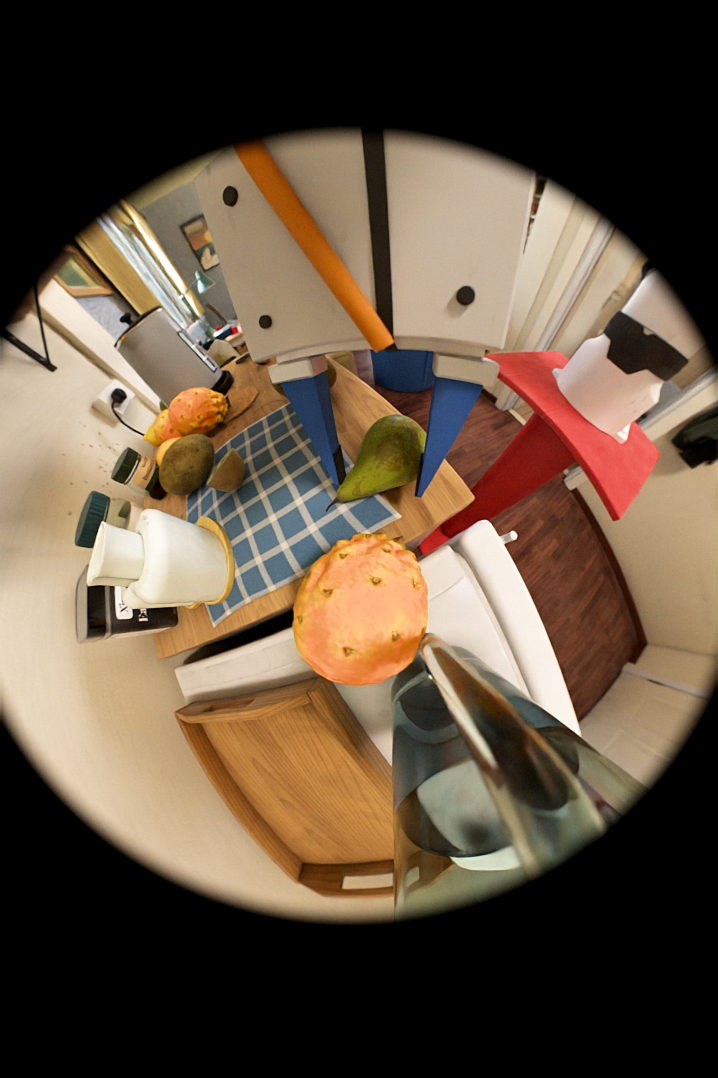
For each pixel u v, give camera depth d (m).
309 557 0.168
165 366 0.175
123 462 0.152
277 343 0.055
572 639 0.626
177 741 0.112
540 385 0.171
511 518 0.929
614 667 0.445
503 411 1.144
